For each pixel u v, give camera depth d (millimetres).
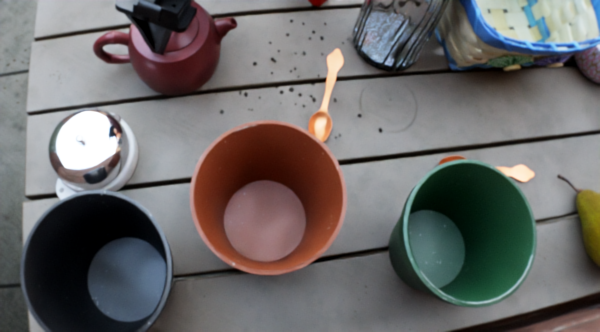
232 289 434
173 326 419
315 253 346
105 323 389
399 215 469
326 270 447
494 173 381
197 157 469
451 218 468
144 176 458
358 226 463
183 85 459
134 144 453
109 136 421
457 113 510
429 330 438
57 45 493
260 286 437
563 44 422
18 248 1129
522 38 549
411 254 352
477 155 497
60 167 410
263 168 442
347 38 525
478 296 369
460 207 445
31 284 327
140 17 341
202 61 448
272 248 446
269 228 452
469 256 451
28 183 445
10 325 1068
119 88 484
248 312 429
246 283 437
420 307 444
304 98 498
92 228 394
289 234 452
